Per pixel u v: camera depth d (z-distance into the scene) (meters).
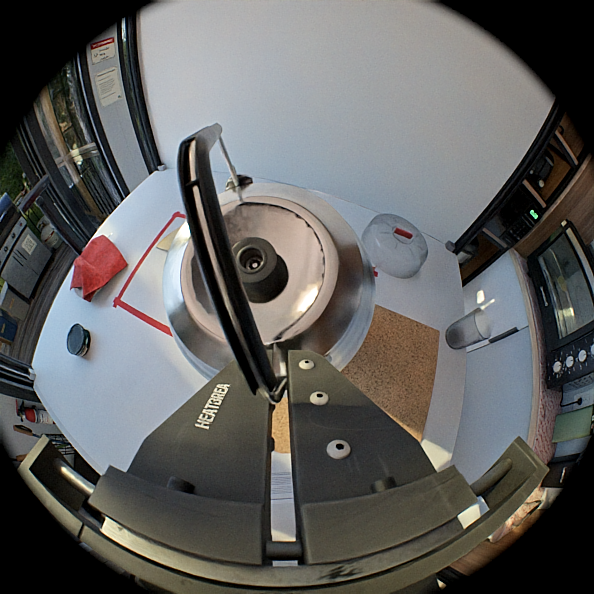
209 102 0.405
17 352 0.667
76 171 0.874
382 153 0.450
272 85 0.346
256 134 0.500
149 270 0.454
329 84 0.317
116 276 0.434
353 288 0.118
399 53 0.179
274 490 0.279
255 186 0.132
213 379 0.069
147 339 0.380
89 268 0.378
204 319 0.109
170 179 0.632
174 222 0.531
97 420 0.268
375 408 0.057
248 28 0.176
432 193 0.488
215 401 0.058
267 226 0.127
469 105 0.210
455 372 0.415
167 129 0.497
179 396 0.341
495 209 0.389
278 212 0.125
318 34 0.187
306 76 0.308
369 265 0.157
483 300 0.673
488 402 0.463
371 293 0.152
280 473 0.298
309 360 0.084
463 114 0.241
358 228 0.583
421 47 0.137
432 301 0.501
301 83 0.330
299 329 0.108
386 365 0.409
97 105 0.333
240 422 0.050
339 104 0.363
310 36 0.196
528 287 0.420
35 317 0.918
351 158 0.499
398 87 0.266
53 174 0.315
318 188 0.631
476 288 0.739
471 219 0.486
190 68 0.283
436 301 0.503
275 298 0.119
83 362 0.319
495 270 0.620
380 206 0.610
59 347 0.312
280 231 0.126
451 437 0.337
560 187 0.189
